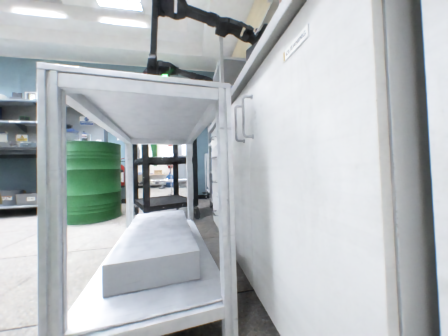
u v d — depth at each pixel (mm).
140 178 5950
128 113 761
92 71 452
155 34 709
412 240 229
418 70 239
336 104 286
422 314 228
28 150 2336
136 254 630
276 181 480
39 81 421
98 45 2759
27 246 1367
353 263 264
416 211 231
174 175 2552
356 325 261
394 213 228
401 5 237
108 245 1342
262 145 560
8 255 1223
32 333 616
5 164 2843
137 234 831
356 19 250
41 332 407
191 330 609
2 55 2874
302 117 369
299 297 393
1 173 2829
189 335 591
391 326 221
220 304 535
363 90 243
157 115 800
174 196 2418
